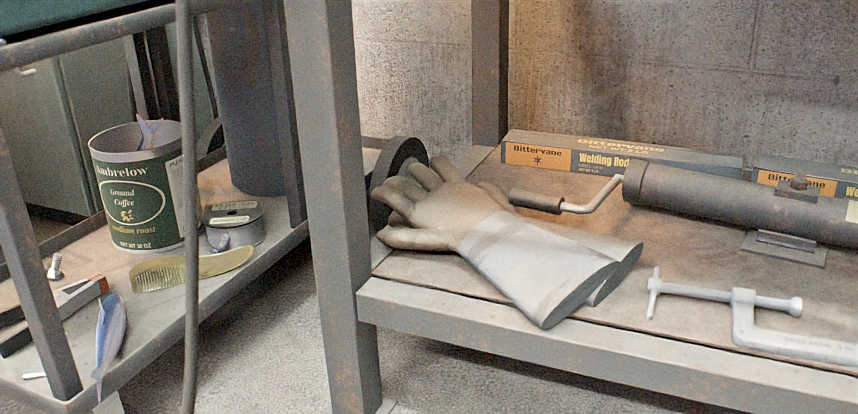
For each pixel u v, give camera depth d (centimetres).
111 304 87.1
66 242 111.7
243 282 98.9
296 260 131.6
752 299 72.8
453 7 130.7
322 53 69.4
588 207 88.1
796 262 82.7
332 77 70.2
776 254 83.9
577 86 127.0
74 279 102.3
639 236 90.4
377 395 92.1
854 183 93.8
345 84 72.6
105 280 97.9
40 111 129.5
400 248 86.8
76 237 113.4
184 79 57.8
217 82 120.6
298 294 120.9
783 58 110.2
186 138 59.3
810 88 110.3
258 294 121.2
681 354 68.9
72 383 75.5
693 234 90.4
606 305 76.4
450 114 140.4
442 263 86.0
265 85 116.8
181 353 106.4
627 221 94.4
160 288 98.8
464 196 88.4
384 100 145.4
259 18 112.0
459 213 86.0
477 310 77.5
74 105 128.1
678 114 121.3
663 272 82.2
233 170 126.8
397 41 138.8
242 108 118.8
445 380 99.0
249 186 125.5
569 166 110.0
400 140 130.5
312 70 70.7
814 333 70.0
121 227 107.4
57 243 110.1
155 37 115.7
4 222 65.6
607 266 75.6
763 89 113.5
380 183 126.2
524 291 75.3
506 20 116.1
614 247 80.9
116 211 106.3
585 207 88.1
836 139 111.7
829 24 105.3
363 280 83.4
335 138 73.0
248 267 99.5
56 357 73.0
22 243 67.3
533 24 125.7
